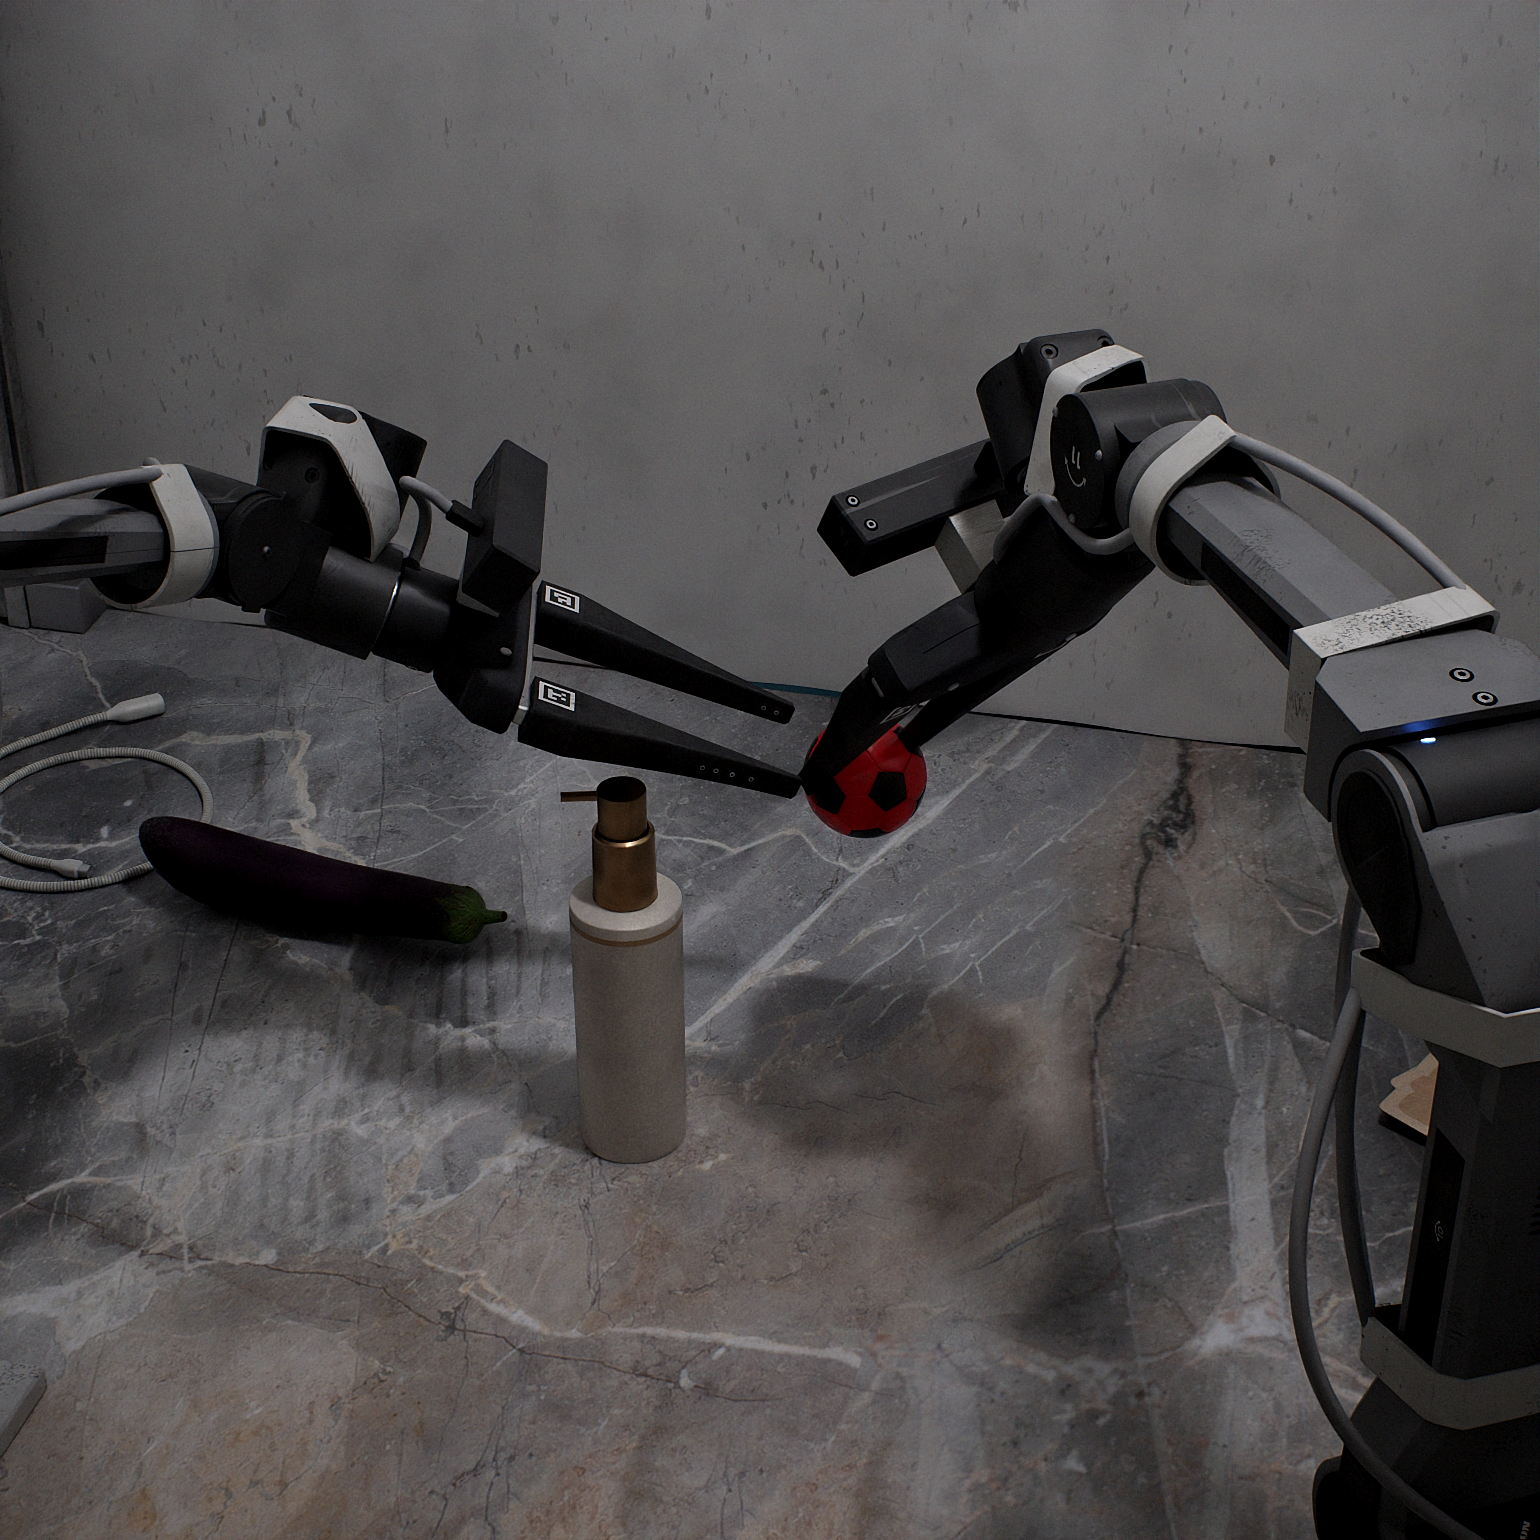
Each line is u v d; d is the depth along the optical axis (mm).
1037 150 1649
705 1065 1531
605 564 1860
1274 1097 1507
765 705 1476
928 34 1628
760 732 1827
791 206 1707
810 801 1448
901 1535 1247
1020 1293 1378
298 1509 1260
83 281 1845
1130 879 1683
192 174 1787
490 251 1767
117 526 1234
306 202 1783
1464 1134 956
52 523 1201
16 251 1850
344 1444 1294
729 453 1799
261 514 1301
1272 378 1685
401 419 1846
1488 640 994
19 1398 1299
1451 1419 1007
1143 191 1645
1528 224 1600
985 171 1662
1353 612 1012
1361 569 1043
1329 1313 1366
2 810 1749
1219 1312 1367
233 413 1869
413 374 1826
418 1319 1364
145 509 1268
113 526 1232
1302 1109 1498
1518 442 1666
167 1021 1566
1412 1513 1029
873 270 1712
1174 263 1662
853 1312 1367
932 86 1643
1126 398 1155
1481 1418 1007
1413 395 1672
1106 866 1694
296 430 1340
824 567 1827
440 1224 1422
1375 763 941
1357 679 972
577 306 1770
